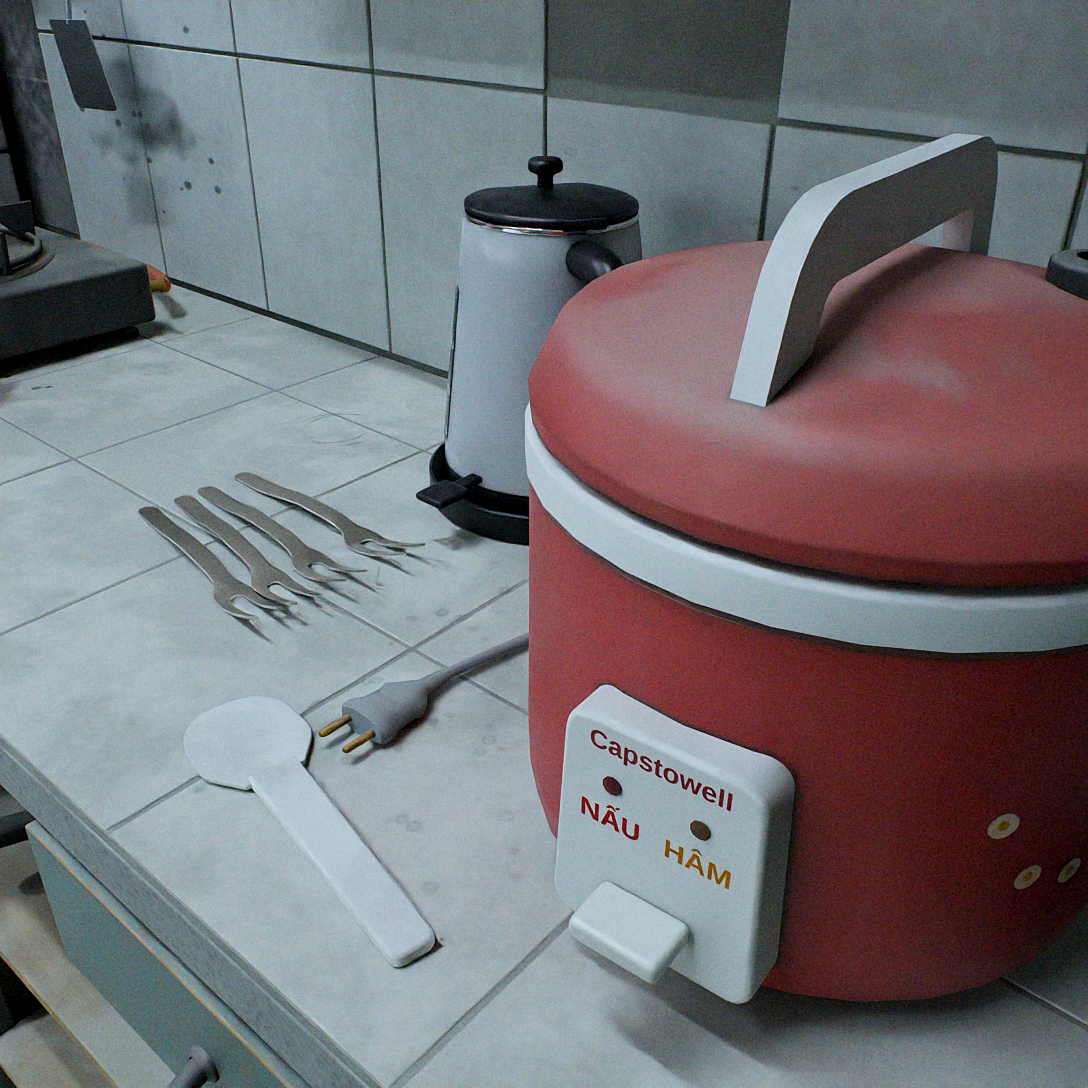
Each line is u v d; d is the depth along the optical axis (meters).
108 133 1.251
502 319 0.689
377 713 0.552
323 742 0.557
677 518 0.329
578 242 0.662
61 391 0.977
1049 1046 0.408
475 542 0.743
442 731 0.566
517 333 0.688
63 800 0.526
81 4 1.186
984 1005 0.424
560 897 0.425
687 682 0.354
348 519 0.753
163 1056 0.569
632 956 0.369
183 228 1.223
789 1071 0.398
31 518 0.766
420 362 1.038
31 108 1.359
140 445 0.876
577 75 0.799
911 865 0.362
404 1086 0.391
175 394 0.974
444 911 0.462
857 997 0.401
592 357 0.366
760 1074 0.397
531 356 0.692
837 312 0.355
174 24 1.090
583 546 0.373
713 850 0.359
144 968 0.527
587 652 0.390
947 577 0.303
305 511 0.780
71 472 0.832
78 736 0.559
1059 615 0.309
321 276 1.089
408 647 0.634
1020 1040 0.411
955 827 0.353
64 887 0.571
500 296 0.684
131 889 0.503
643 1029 0.413
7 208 1.099
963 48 0.615
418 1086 0.391
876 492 0.302
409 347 1.040
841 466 0.305
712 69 0.726
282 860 0.486
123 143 1.238
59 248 1.117
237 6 1.015
